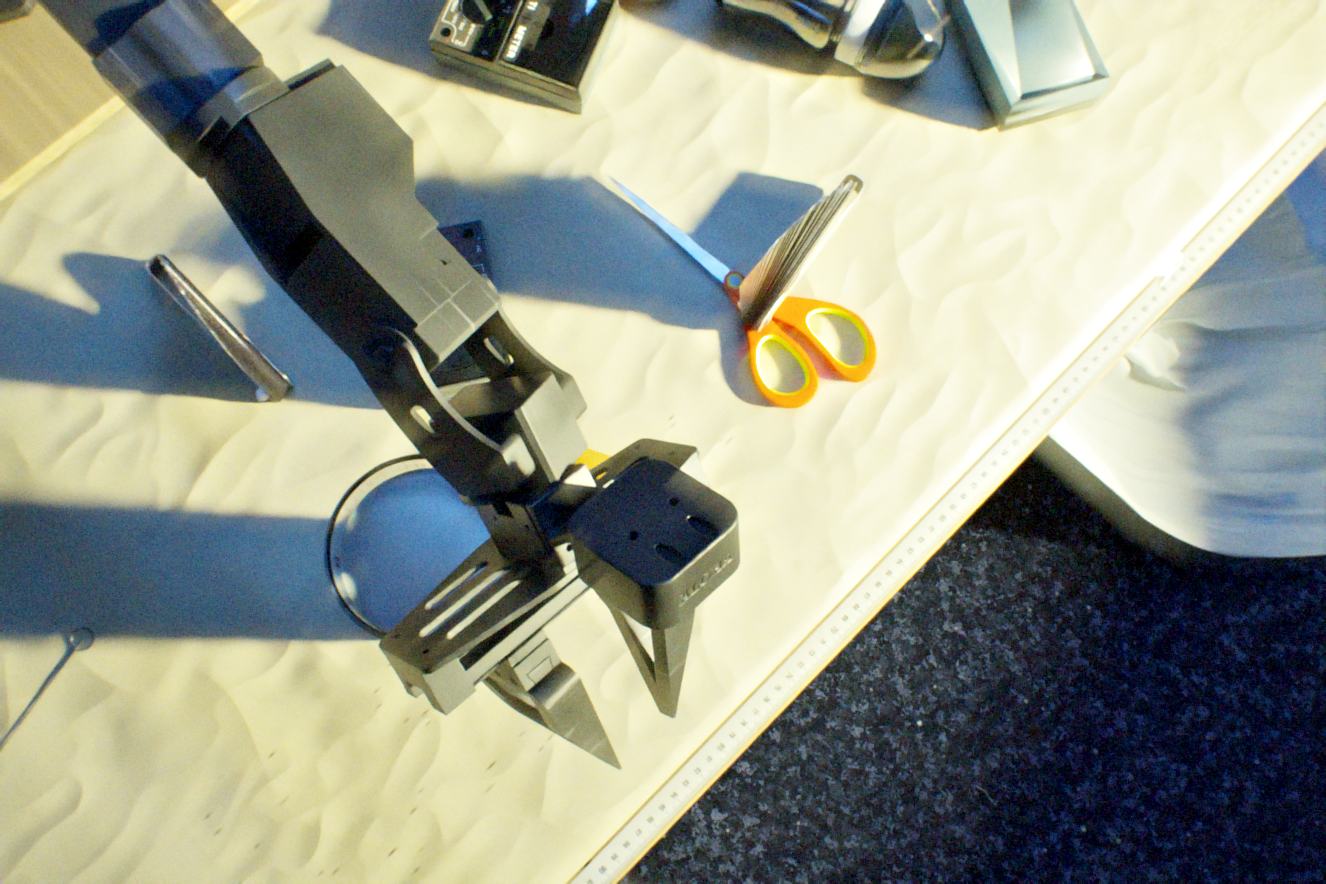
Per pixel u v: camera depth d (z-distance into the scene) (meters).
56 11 0.421
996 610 1.550
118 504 0.706
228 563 0.701
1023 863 1.486
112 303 0.731
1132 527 1.580
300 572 0.702
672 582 0.402
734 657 0.703
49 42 0.749
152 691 0.685
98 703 0.682
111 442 0.713
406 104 0.766
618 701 0.695
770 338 0.739
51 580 0.695
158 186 0.748
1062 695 1.531
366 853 0.671
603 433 0.727
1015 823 1.495
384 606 0.571
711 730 0.699
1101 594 1.560
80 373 0.721
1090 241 0.765
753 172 0.765
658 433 0.728
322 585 0.701
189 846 0.668
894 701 1.520
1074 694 1.531
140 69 0.425
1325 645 1.558
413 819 0.676
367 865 0.670
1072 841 1.494
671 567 0.405
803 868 1.474
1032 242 0.764
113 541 0.701
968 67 0.787
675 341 0.741
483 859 0.673
